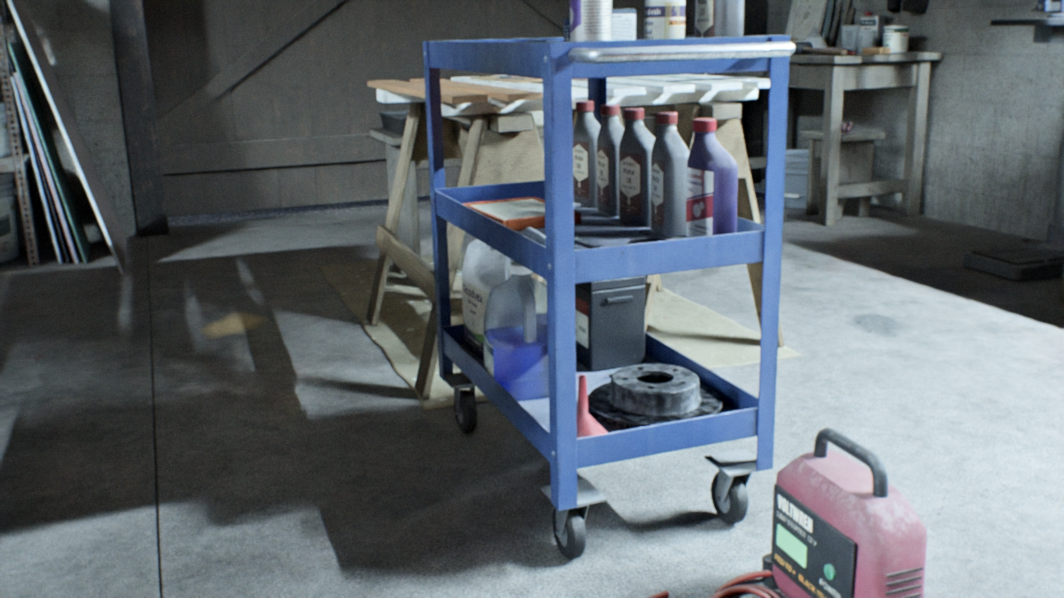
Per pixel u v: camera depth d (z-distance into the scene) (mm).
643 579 1709
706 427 1754
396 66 5326
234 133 5117
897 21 4848
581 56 1461
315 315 3362
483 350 2149
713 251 1677
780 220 1705
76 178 4621
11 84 4016
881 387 2573
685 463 2157
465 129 3164
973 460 2136
